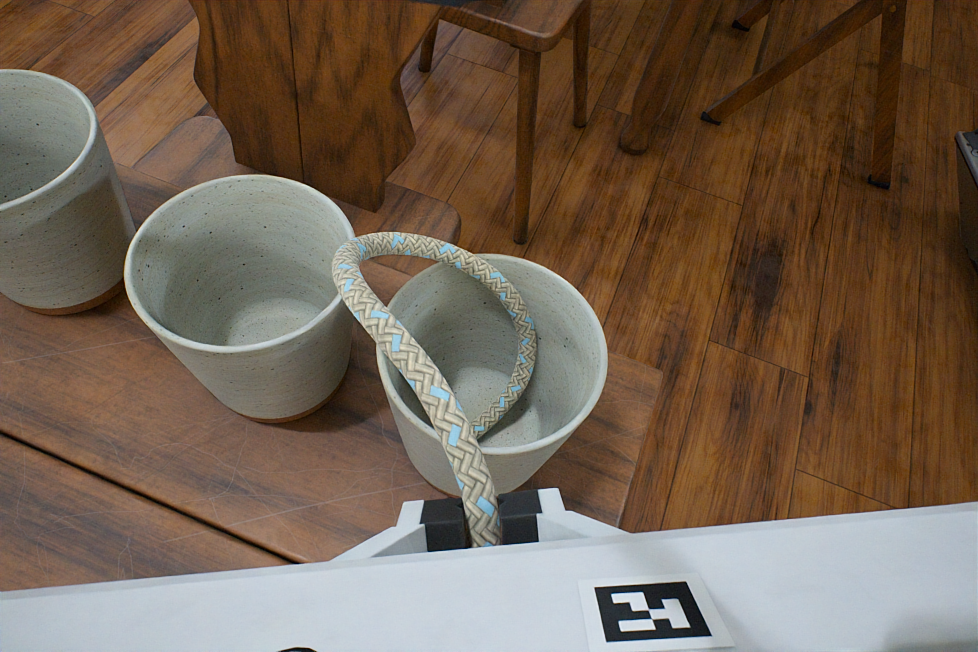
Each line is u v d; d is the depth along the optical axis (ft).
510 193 4.661
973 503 0.382
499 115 5.062
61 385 1.052
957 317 4.478
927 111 5.602
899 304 4.487
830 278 4.546
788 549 0.344
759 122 5.316
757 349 4.185
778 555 0.339
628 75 5.460
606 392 1.140
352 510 0.995
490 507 0.511
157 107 4.758
